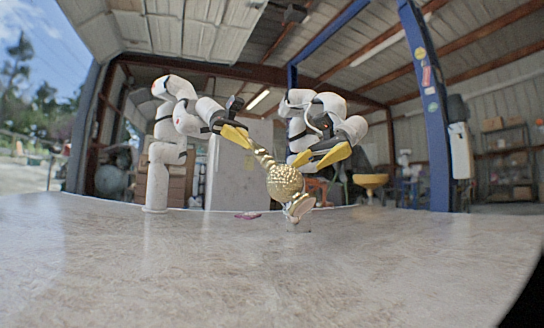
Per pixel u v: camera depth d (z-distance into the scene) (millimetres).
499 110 3132
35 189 2980
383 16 3435
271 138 2978
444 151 1362
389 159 6604
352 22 3847
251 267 387
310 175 3171
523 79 2381
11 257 193
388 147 6924
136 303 213
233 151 2780
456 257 280
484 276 175
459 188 1238
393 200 5568
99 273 262
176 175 2820
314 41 3912
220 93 8552
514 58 2607
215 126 558
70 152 3168
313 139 1004
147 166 2751
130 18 3017
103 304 188
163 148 870
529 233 219
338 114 601
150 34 3491
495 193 2963
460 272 221
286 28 4349
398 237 502
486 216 472
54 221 422
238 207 2625
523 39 2168
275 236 618
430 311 159
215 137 2755
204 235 588
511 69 2774
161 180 837
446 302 162
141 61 4817
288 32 4598
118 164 4093
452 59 3848
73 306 161
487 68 3386
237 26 3282
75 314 149
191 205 2799
